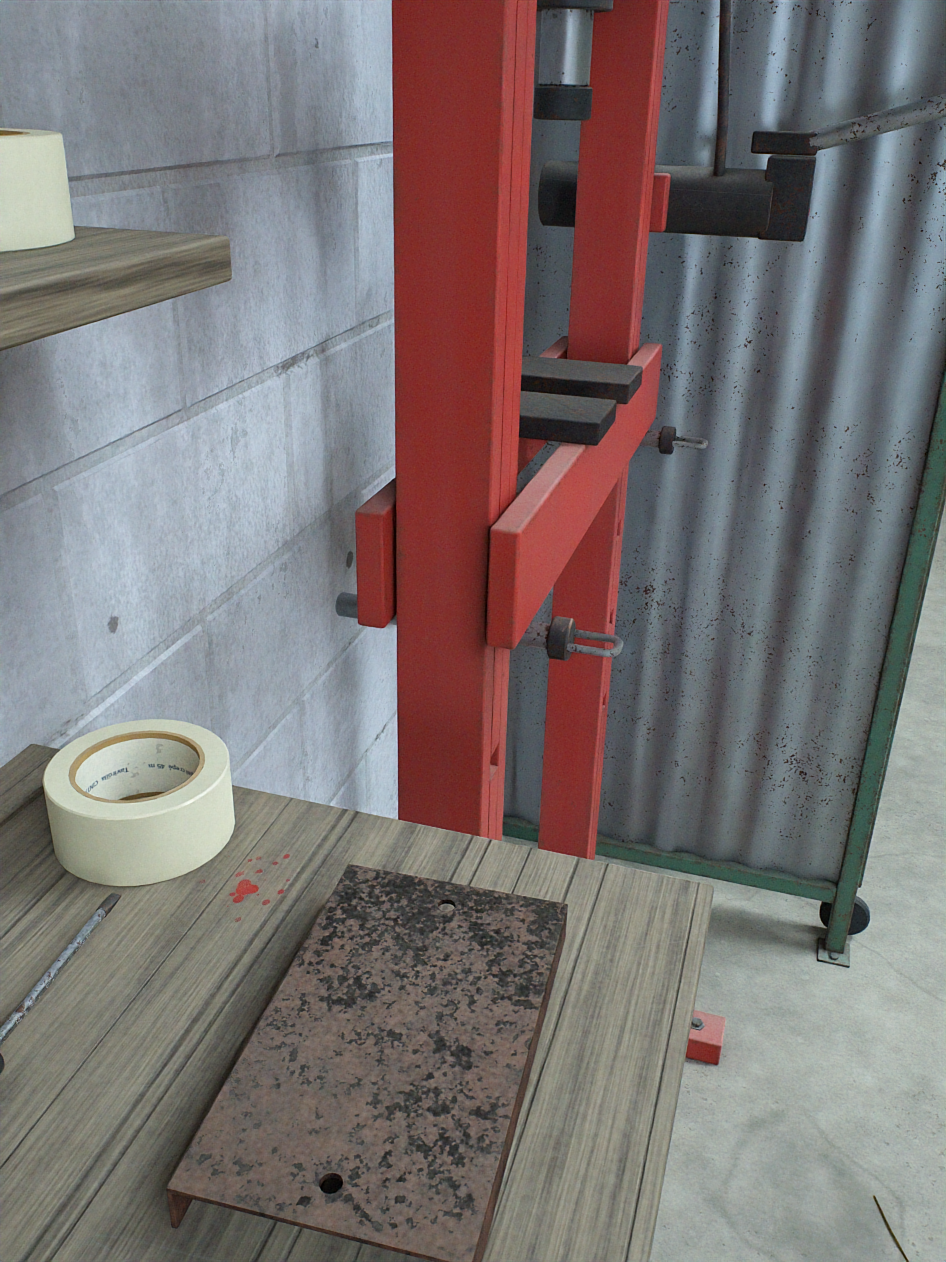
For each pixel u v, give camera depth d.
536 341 1.578
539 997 0.560
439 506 0.772
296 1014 0.546
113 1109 0.524
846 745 1.690
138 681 0.993
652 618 1.695
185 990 0.593
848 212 1.390
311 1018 0.544
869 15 1.302
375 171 1.329
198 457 1.036
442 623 0.810
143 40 0.863
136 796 0.747
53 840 0.685
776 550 1.599
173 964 0.610
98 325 0.862
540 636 0.820
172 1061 0.550
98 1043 0.559
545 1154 0.507
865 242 1.396
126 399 0.912
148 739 0.731
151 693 1.017
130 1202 0.481
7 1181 0.489
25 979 0.598
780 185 1.210
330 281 1.253
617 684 1.766
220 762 0.700
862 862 1.745
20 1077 0.539
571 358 1.250
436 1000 0.557
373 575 0.794
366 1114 0.495
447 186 0.681
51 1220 0.473
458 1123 0.491
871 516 1.531
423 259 0.704
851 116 1.350
